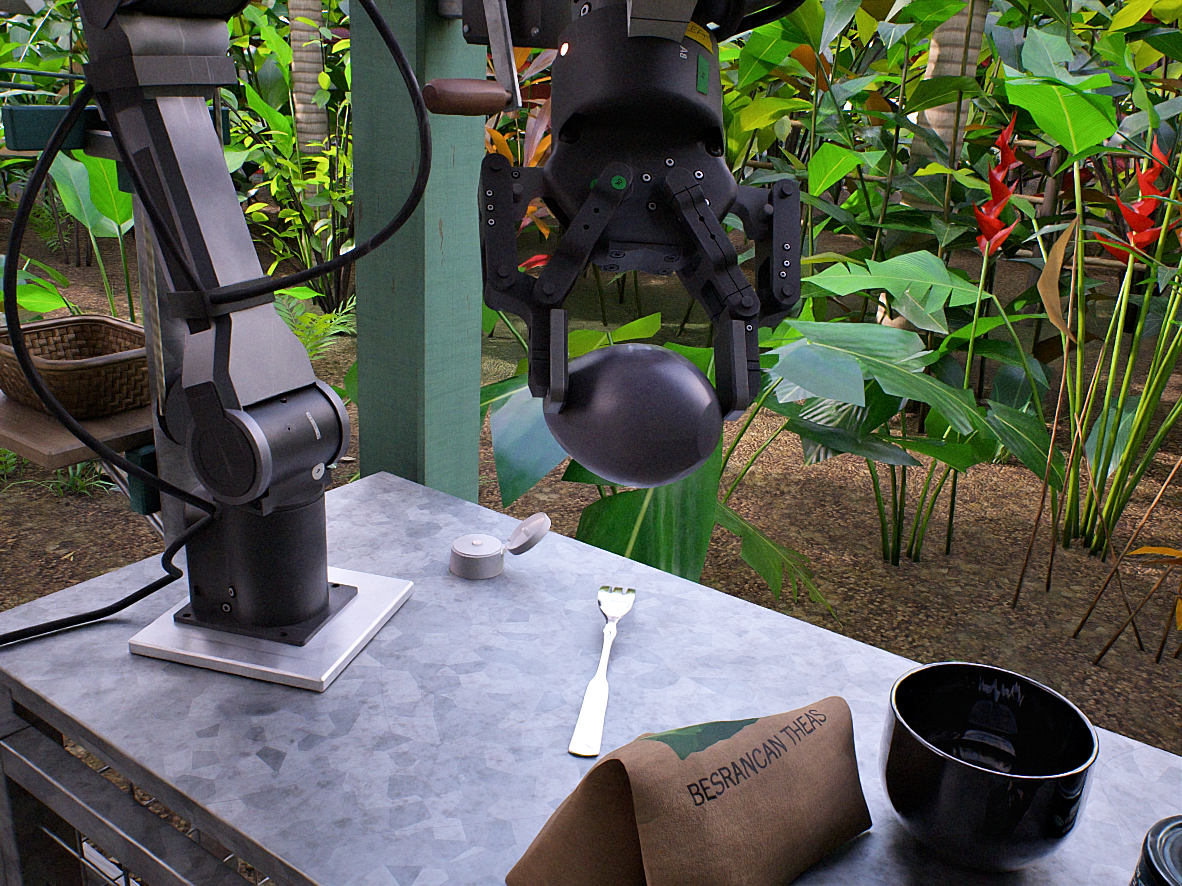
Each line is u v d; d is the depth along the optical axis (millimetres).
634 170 436
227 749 577
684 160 442
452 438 1016
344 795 547
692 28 434
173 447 893
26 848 681
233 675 645
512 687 650
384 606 715
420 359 955
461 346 994
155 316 823
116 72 579
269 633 667
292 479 658
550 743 599
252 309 638
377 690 639
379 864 502
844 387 2259
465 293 981
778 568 2382
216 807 533
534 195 437
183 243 614
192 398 625
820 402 2720
